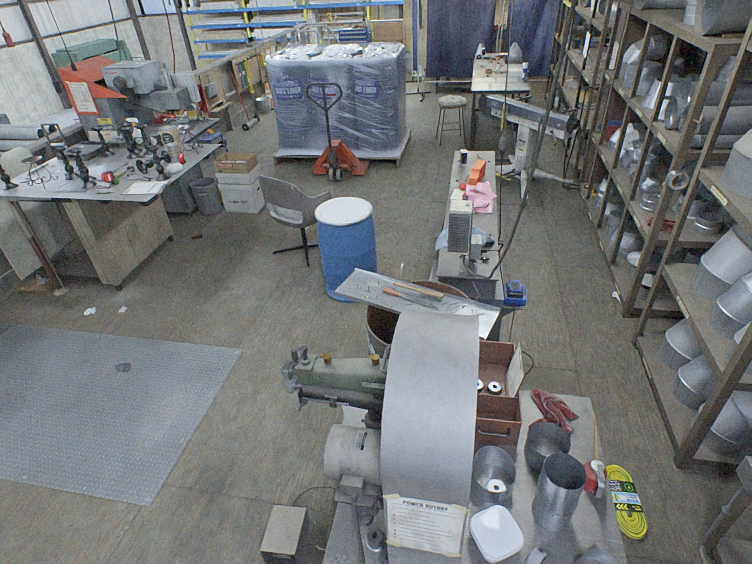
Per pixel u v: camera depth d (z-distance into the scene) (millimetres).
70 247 4615
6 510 2524
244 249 4642
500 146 2522
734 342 2158
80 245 4468
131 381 3251
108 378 3288
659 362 2991
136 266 4334
